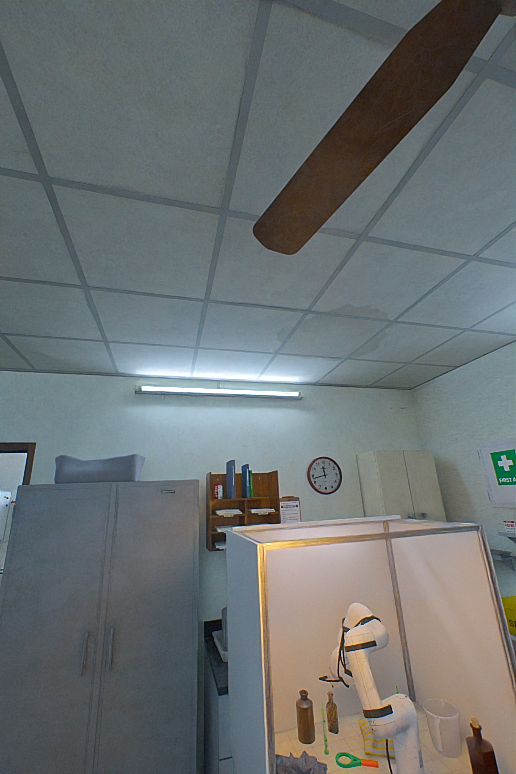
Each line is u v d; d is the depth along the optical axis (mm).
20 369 2130
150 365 2173
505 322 1838
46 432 2095
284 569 1573
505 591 2083
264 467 2400
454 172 951
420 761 996
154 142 832
